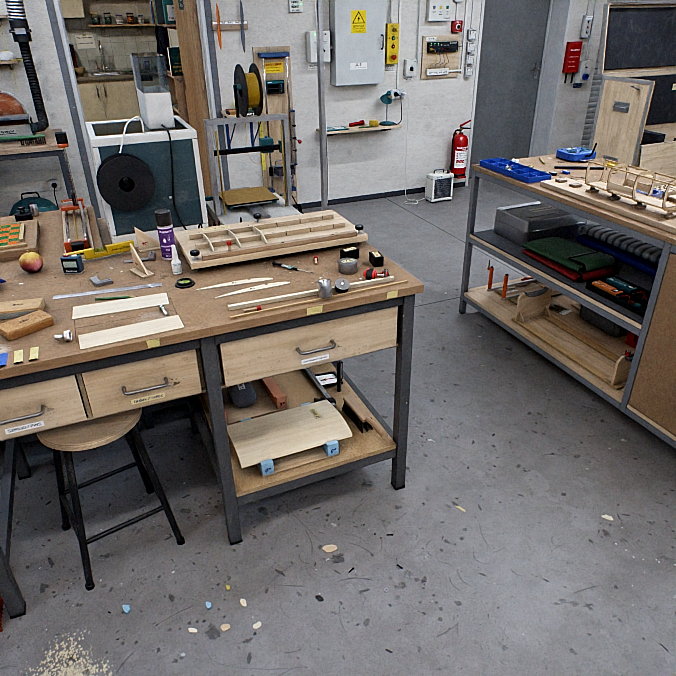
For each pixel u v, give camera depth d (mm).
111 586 1852
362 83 4870
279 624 1733
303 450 2011
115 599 1811
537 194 2664
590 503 2140
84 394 1556
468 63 5270
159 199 2297
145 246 2068
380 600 1800
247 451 1974
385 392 2767
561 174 2871
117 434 1697
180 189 2312
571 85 5867
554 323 3040
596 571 1884
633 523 2056
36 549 1982
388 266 1926
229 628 1721
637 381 2364
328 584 1851
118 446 2444
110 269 1927
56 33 3982
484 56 5617
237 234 2084
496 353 3067
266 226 2131
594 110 6302
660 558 1925
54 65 4063
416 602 1792
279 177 5054
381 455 2096
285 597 1812
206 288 1783
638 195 2318
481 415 2605
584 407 2649
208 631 1715
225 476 1843
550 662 1625
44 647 1677
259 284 1811
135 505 2153
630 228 2239
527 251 2891
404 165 5511
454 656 1643
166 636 1703
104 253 2007
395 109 5224
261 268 1922
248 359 1698
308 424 2094
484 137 6022
